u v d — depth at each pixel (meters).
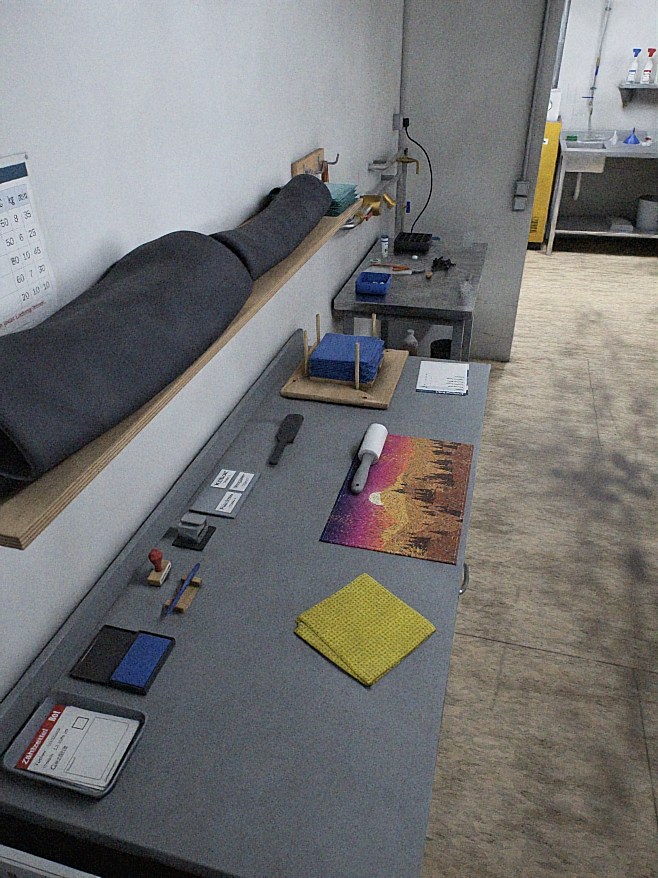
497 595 2.365
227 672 1.066
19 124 0.854
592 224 5.900
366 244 3.053
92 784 0.902
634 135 5.607
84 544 1.128
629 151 5.265
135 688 1.025
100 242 1.058
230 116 1.463
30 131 0.875
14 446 0.675
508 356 3.997
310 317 2.303
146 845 0.841
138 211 1.154
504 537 2.633
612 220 5.853
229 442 1.645
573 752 1.849
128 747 0.950
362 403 1.790
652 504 2.799
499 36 3.123
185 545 1.323
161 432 1.346
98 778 0.909
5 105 0.827
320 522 1.387
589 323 4.509
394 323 3.632
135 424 0.790
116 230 1.097
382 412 1.781
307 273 2.197
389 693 1.027
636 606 2.309
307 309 2.254
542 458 3.110
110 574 1.180
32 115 0.875
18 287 0.889
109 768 0.921
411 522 1.377
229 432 1.636
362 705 1.010
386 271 2.759
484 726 1.922
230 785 0.906
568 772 1.800
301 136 1.951
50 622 1.064
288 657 1.090
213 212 1.444
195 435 1.507
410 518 1.388
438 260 2.866
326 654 1.087
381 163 2.955
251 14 1.498
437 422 1.731
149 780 0.914
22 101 0.854
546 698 1.999
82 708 1.006
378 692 1.029
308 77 1.941
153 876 1.434
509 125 3.316
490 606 2.320
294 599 1.200
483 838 1.657
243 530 1.369
